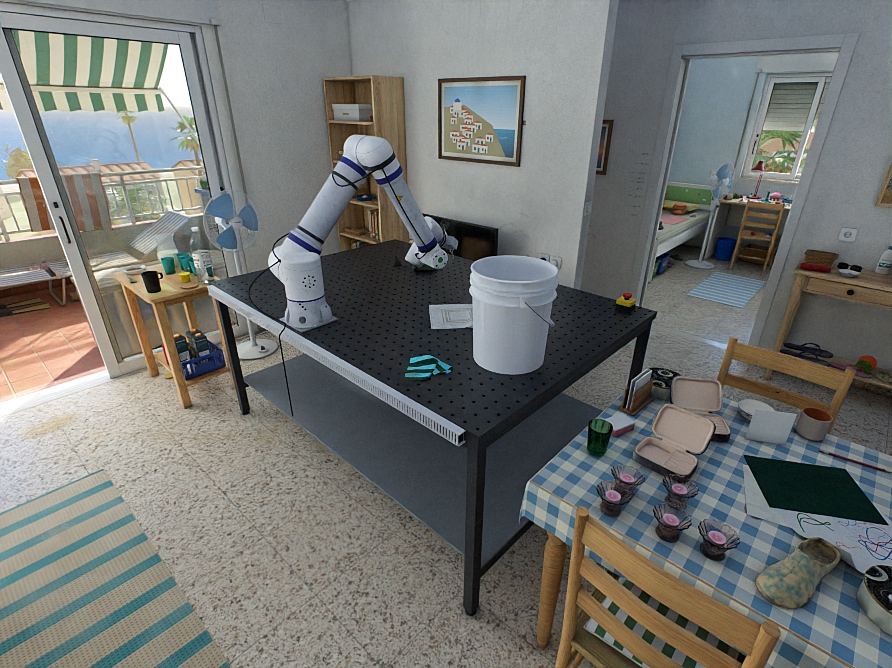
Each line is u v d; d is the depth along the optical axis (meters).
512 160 3.093
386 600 1.798
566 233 3.008
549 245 3.120
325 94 3.693
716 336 3.941
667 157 3.660
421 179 3.705
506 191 3.211
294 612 1.751
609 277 4.198
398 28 3.383
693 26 3.204
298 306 1.968
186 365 2.891
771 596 1.003
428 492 1.989
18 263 4.536
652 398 1.706
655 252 4.975
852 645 0.931
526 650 1.638
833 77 2.815
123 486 2.317
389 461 2.160
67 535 2.046
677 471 1.335
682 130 6.184
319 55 3.599
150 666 1.573
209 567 1.917
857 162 2.872
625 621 1.236
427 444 2.272
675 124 3.577
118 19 2.685
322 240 2.103
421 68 3.360
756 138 5.735
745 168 5.902
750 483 1.332
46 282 4.731
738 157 5.867
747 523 1.203
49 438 2.641
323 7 3.513
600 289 4.294
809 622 0.971
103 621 1.708
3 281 4.054
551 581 1.480
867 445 2.671
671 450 1.429
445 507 1.915
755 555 1.117
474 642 1.661
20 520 2.116
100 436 2.663
